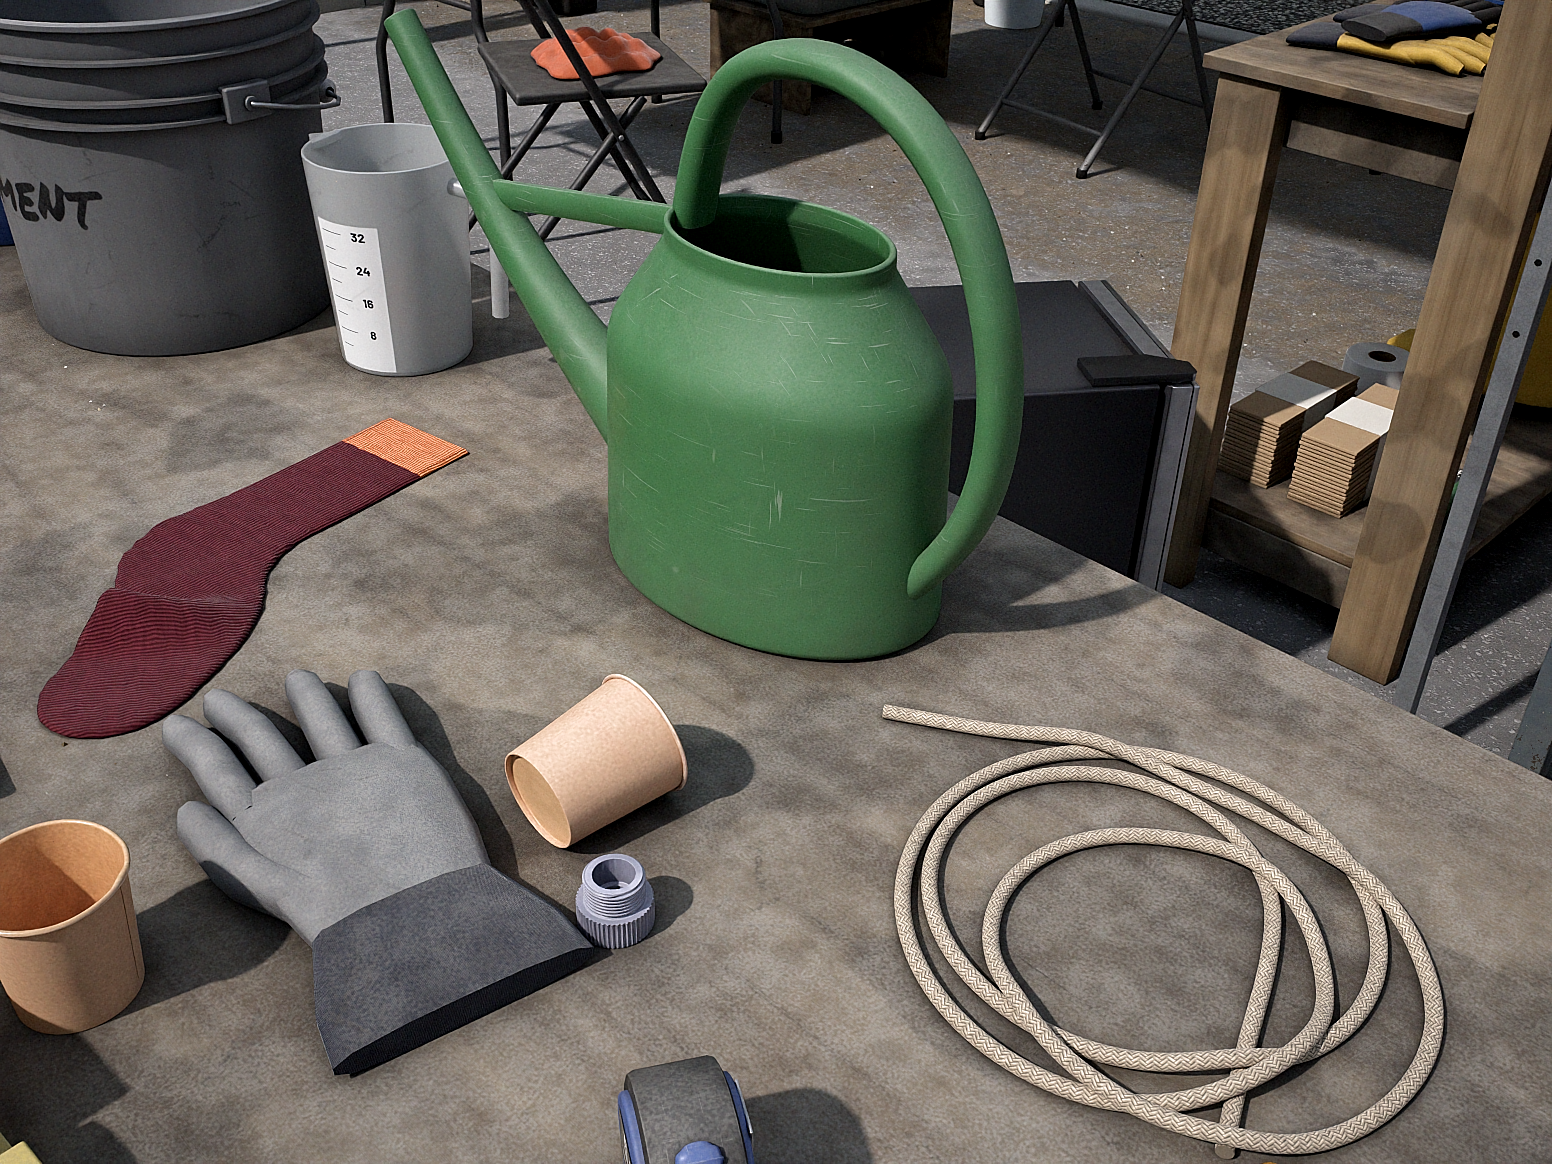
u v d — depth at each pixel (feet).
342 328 3.562
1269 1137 1.830
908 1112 1.896
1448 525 5.823
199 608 2.695
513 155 10.934
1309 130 6.432
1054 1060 1.967
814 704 2.576
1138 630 2.776
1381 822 2.358
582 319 2.970
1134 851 2.293
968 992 2.059
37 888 2.031
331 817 2.185
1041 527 5.946
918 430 2.470
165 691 2.553
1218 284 6.874
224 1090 1.904
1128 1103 1.861
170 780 2.384
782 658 2.684
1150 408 5.730
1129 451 5.819
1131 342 6.031
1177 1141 1.868
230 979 2.053
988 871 2.252
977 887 2.224
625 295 2.681
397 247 3.393
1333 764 2.471
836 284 2.404
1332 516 7.355
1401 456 6.549
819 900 2.196
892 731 2.520
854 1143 1.857
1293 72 6.242
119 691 2.551
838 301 2.415
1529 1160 1.856
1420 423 6.431
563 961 2.048
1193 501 7.417
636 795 2.254
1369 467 7.360
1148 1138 1.871
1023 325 6.123
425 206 3.371
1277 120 6.415
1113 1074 1.950
